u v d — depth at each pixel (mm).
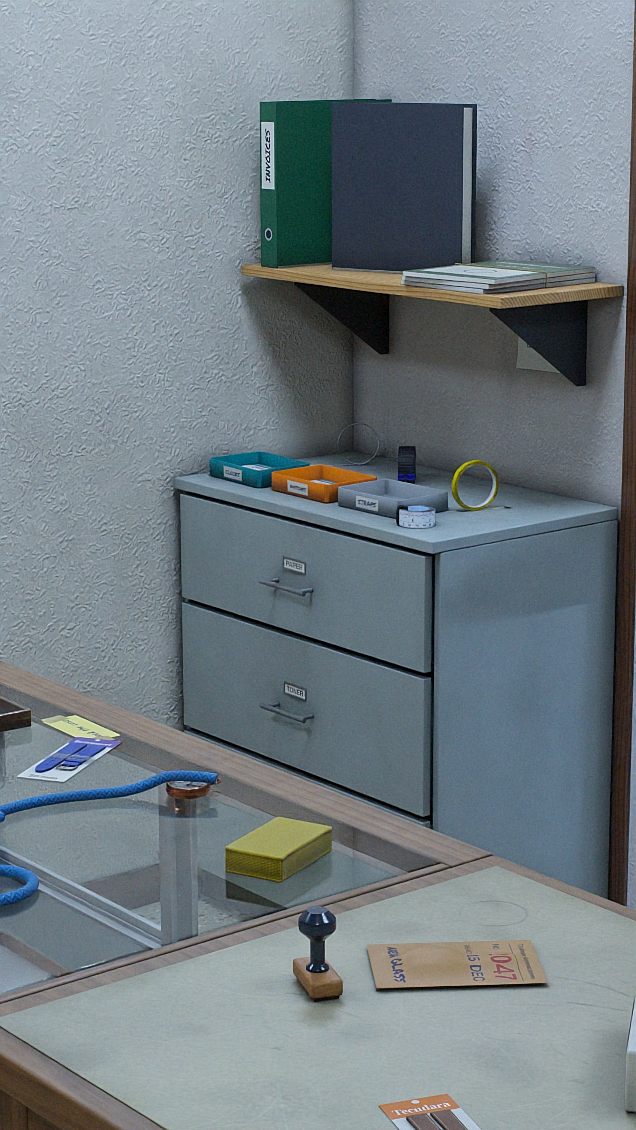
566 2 4128
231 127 4443
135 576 4485
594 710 4250
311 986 1920
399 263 4312
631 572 4194
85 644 4439
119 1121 1720
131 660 4514
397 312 4608
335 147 4340
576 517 4131
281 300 4592
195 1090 1766
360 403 4739
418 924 2091
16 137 4150
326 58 4557
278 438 4648
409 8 4452
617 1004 1919
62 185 4228
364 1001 1926
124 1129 1708
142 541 4481
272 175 4385
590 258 4173
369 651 4095
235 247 4498
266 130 4380
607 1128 1703
